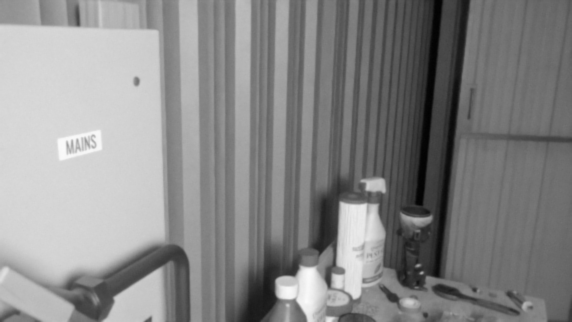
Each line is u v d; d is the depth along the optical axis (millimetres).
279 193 1275
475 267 2755
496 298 1276
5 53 459
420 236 1266
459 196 2667
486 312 1209
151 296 708
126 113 616
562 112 2544
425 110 3456
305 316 829
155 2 775
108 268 620
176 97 854
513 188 2641
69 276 563
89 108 560
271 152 1239
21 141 486
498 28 2459
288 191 1304
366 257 1288
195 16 839
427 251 3068
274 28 1172
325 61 1483
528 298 1281
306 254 902
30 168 499
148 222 682
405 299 1225
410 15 2528
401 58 2572
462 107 2530
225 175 1040
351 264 1206
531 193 2644
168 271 889
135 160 642
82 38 539
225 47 980
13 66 468
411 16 2547
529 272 2761
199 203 916
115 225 622
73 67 533
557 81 2509
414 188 3469
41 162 510
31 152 498
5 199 477
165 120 827
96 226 592
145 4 749
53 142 521
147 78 644
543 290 2766
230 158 1052
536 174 2618
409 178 3269
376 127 2137
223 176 1028
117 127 605
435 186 2983
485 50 2499
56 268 544
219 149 1005
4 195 476
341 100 1721
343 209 1186
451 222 2702
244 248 1123
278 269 1324
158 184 692
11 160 478
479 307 1230
